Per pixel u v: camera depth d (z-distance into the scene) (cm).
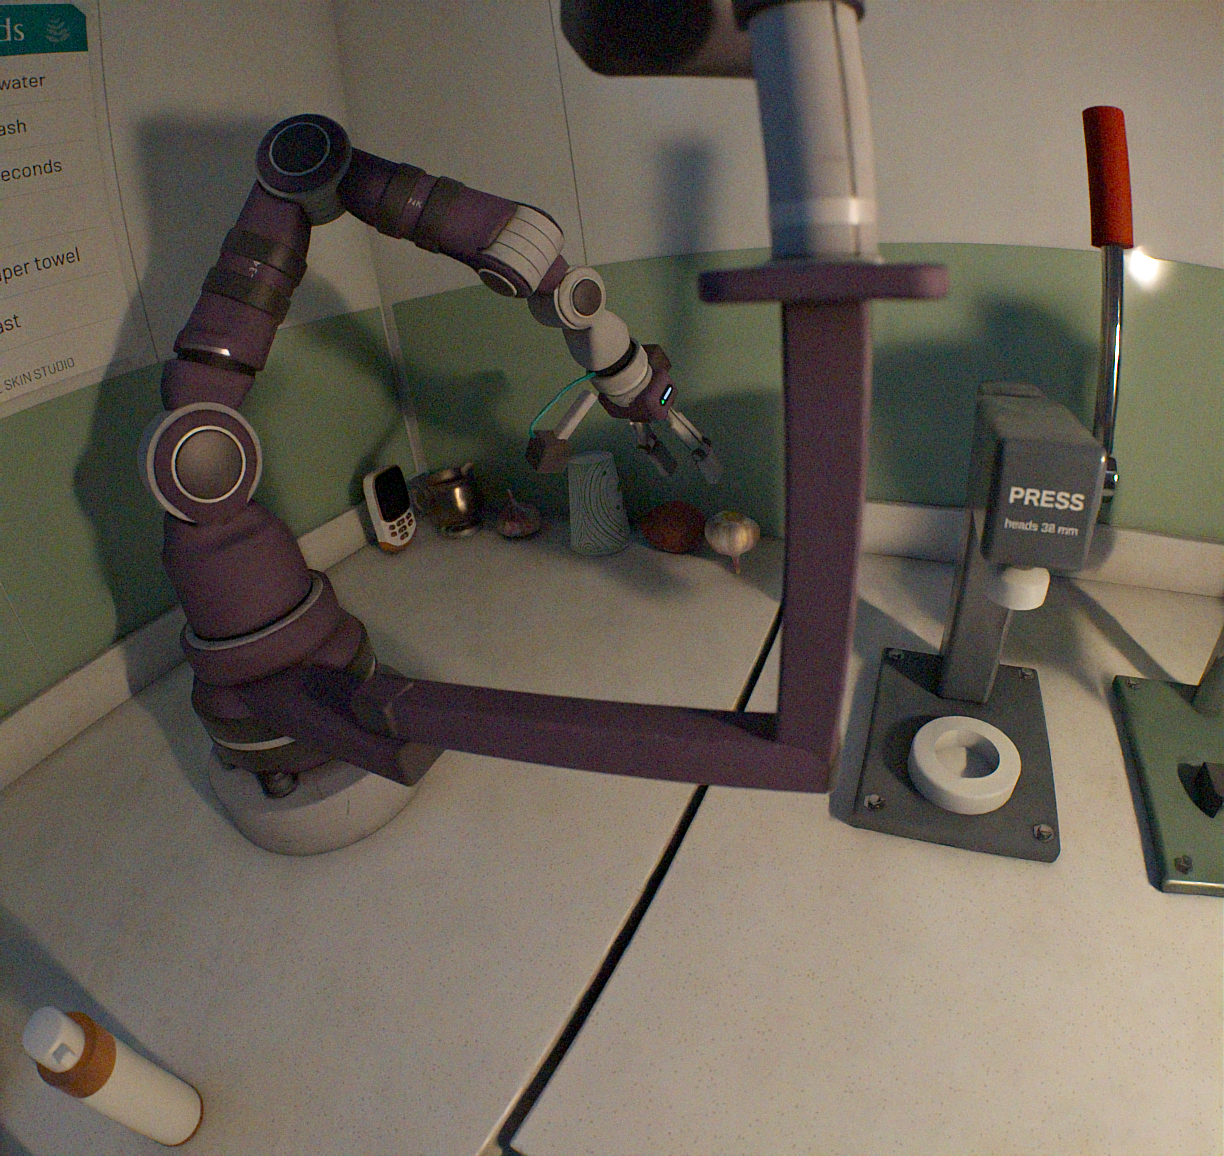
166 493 27.2
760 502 66.2
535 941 28.3
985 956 22.5
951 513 54.4
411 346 80.5
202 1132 17.6
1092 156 18.3
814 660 18.3
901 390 52.8
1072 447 19.7
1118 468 44.3
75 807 38.4
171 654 57.5
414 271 74.6
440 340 77.5
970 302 45.7
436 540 80.3
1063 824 27.7
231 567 29.9
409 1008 25.0
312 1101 20.1
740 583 59.4
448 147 63.2
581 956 27.2
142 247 48.6
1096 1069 15.3
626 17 13.1
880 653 45.9
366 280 76.7
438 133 62.7
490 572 69.2
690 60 14.6
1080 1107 14.2
